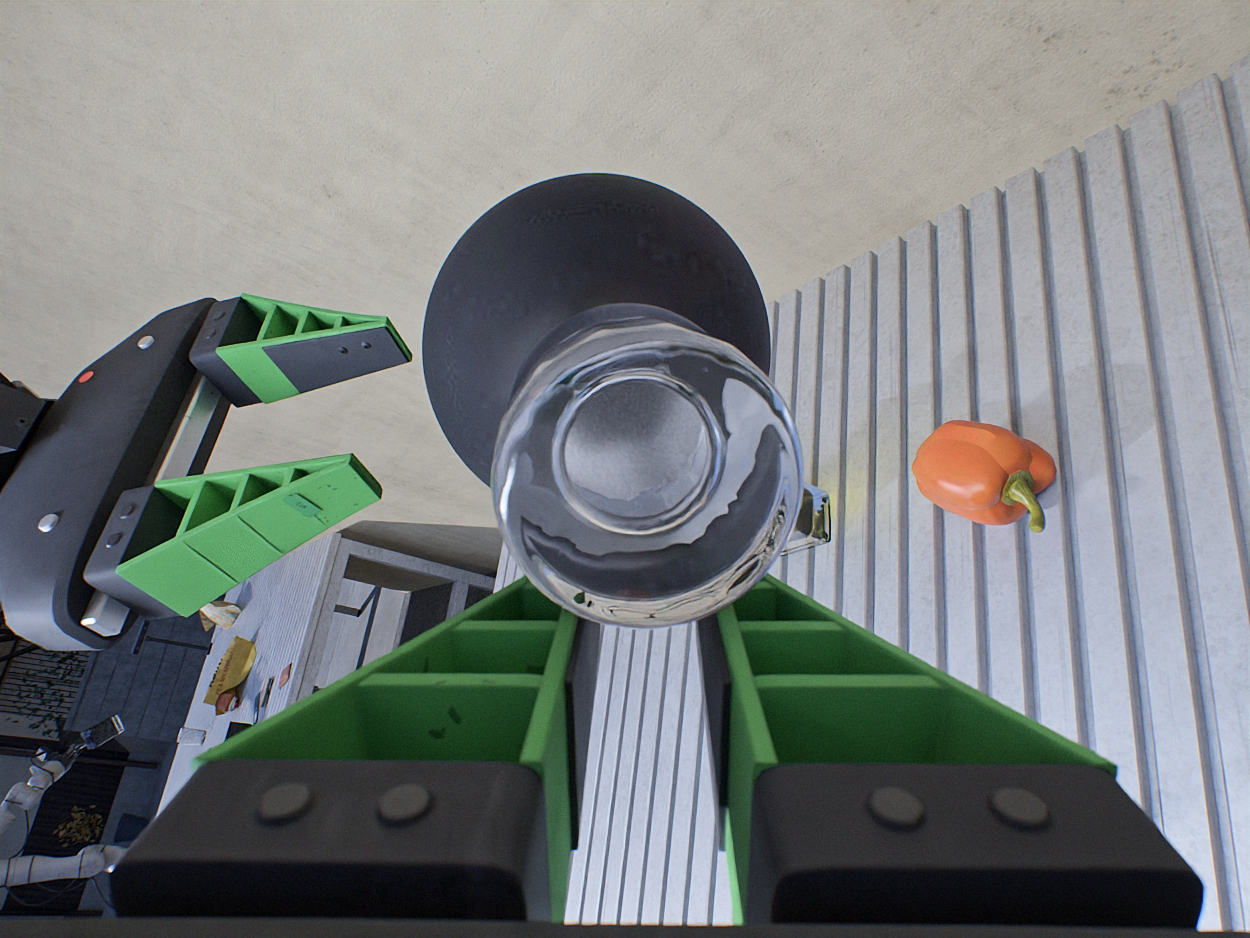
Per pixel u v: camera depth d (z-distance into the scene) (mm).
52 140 963
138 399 260
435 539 2725
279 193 1006
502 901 59
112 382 271
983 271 658
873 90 741
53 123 933
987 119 755
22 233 1176
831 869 57
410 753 87
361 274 1165
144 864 59
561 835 83
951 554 598
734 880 84
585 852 843
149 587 223
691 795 742
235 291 1261
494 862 58
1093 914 58
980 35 673
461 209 990
